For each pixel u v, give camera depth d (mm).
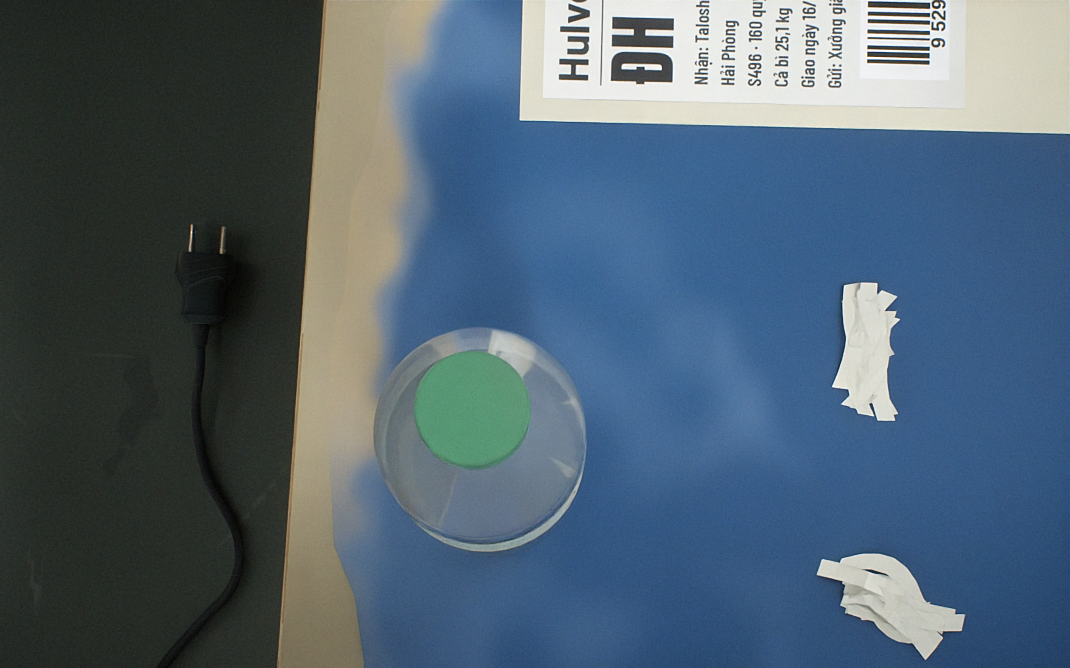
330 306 1044
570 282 1044
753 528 1035
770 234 1046
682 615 1032
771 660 1030
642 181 1048
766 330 1042
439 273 1045
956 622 1030
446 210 1047
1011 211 1047
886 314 1041
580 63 1051
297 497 1037
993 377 1041
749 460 1037
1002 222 1047
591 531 1035
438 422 813
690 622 1031
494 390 814
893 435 1038
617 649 1030
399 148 1049
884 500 1036
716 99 1050
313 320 1044
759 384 1040
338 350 1042
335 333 1042
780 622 1031
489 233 1046
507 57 1053
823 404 1040
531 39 1053
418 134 1050
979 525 1035
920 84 1050
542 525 927
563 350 1042
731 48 1052
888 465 1037
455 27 1054
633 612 1032
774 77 1051
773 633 1031
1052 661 1030
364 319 1043
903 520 1035
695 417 1039
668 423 1039
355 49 1054
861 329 1037
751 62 1051
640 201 1047
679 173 1048
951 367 1041
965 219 1047
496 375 814
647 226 1046
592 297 1044
